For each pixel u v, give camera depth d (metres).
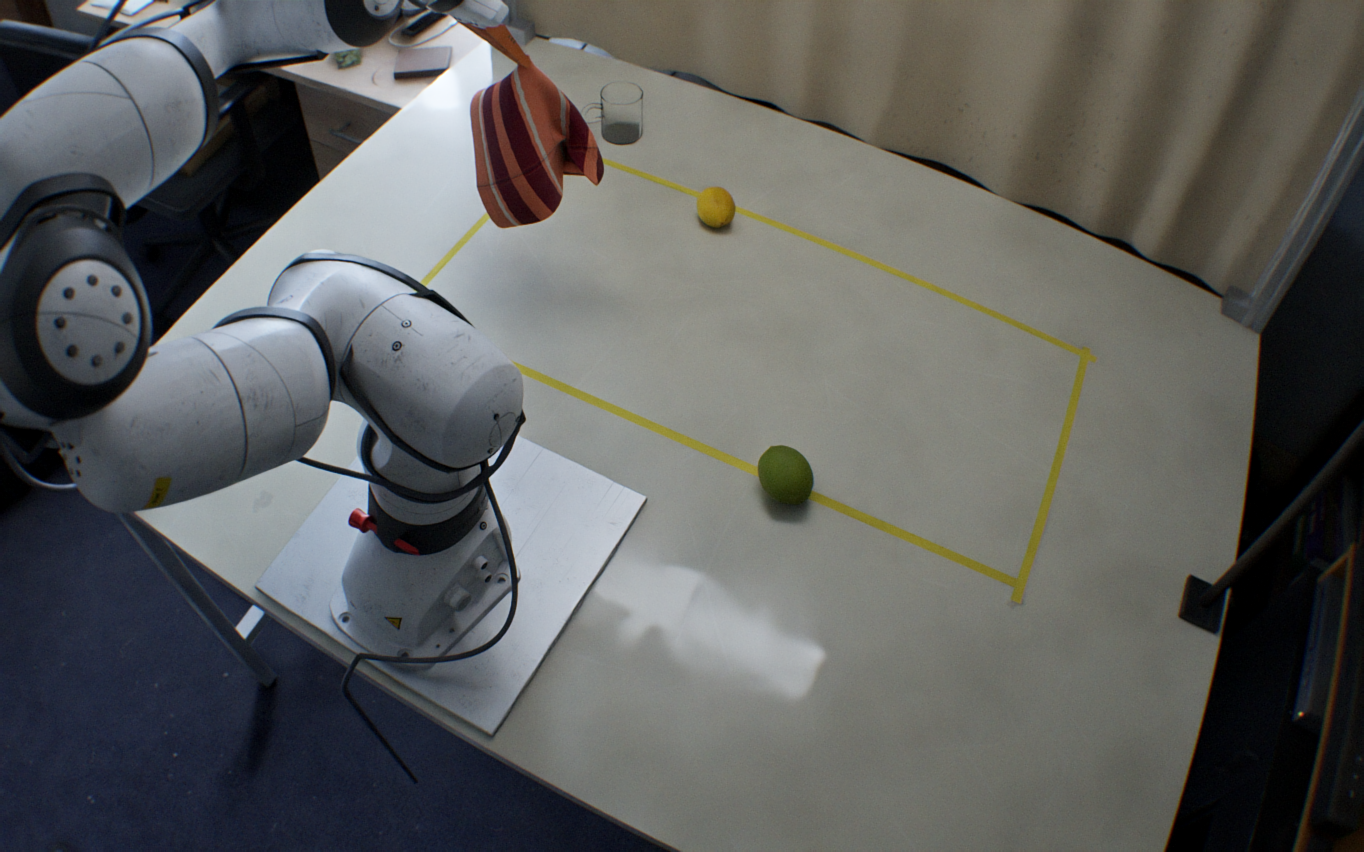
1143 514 1.085
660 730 0.944
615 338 1.248
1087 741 0.916
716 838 0.875
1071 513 1.089
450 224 1.377
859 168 1.457
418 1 0.723
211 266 2.546
